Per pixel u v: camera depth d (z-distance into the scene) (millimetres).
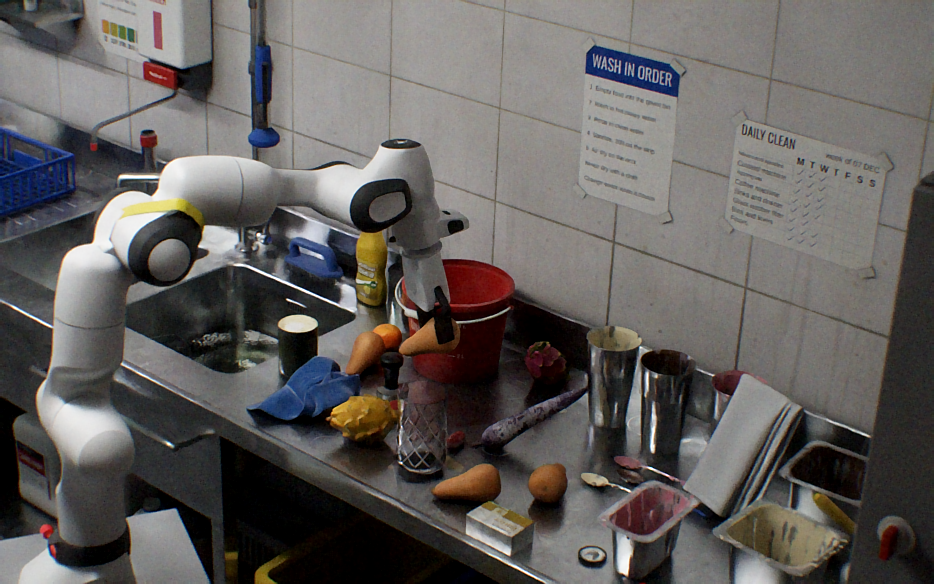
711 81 2774
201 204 2370
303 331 3049
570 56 2963
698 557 2579
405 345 2772
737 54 2722
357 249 3381
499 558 2549
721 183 2826
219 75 3653
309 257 3540
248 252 3635
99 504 2459
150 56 3641
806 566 2391
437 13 3150
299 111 3508
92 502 2450
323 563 3332
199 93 3721
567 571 2529
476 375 3096
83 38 3962
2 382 3505
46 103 4158
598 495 2742
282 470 3955
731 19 2709
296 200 2602
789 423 2625
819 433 2829
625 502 2541
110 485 2431
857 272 2696
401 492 2726
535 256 3175
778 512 2544
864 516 1810
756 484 2651
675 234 2928
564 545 2597
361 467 2796
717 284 2899
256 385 3057
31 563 2551
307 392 2940
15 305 3327
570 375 3148
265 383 3066
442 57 3177
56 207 3857
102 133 4030
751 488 2657
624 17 2855
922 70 2503
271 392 3034
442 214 2671
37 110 4196
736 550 2460
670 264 2957
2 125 4304
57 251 3783
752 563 2444
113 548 2508
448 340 2714
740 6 2689
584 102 2974
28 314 3291
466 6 3095
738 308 2884
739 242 2839
